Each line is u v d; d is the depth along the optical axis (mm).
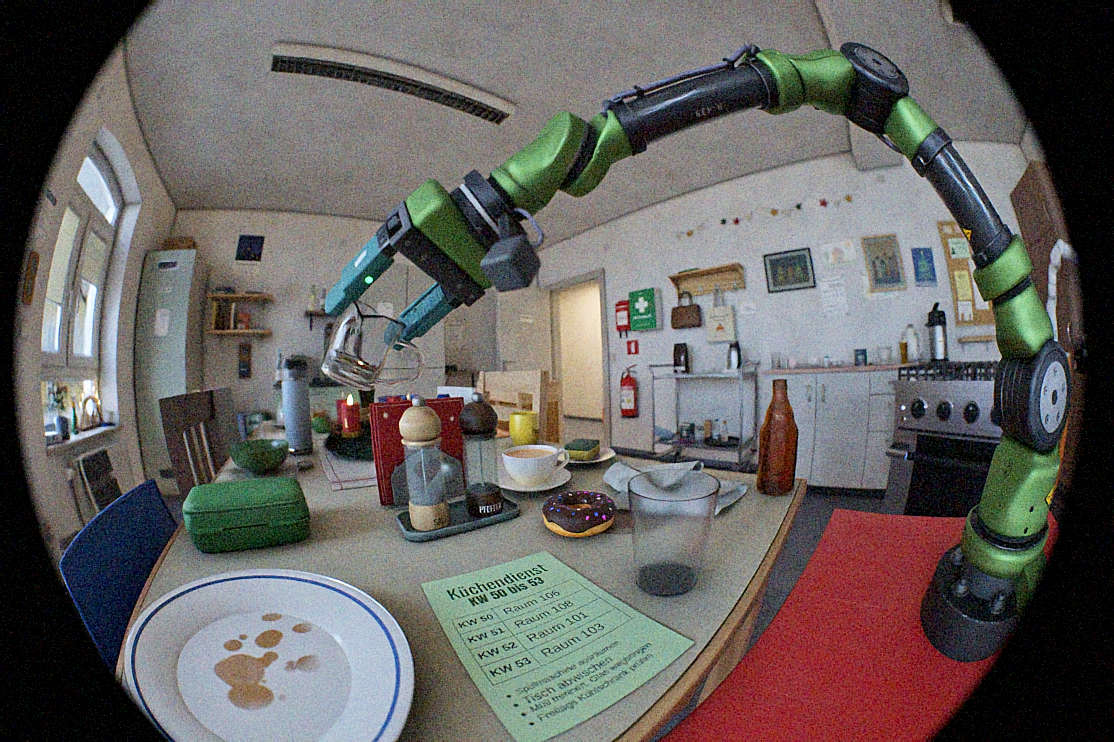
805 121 1474
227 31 412
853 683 85
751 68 159
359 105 1449
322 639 156
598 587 271
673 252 3052
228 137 1180
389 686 121
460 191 220
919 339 1375
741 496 443
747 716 110
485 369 4029
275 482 342
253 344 2301
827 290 1973
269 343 2414
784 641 175
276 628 146
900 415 768
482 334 4019
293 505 306
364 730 80
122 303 898
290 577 205
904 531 238
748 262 2485
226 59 585
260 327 2342
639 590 260
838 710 69
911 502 643
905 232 1369
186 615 91
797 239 2124
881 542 247
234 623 125
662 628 200
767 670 149
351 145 1829
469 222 220
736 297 2596
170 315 1394
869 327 1716
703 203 2756
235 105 955
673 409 3101
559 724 115
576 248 4054
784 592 910
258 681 83
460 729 107
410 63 1221
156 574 112
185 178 1272
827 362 1936
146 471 1115
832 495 1618
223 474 464
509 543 371
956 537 148
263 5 414
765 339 2411
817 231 1978
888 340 1593
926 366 717
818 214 1946
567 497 436
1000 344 83
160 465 1238
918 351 1291
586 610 237
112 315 805
